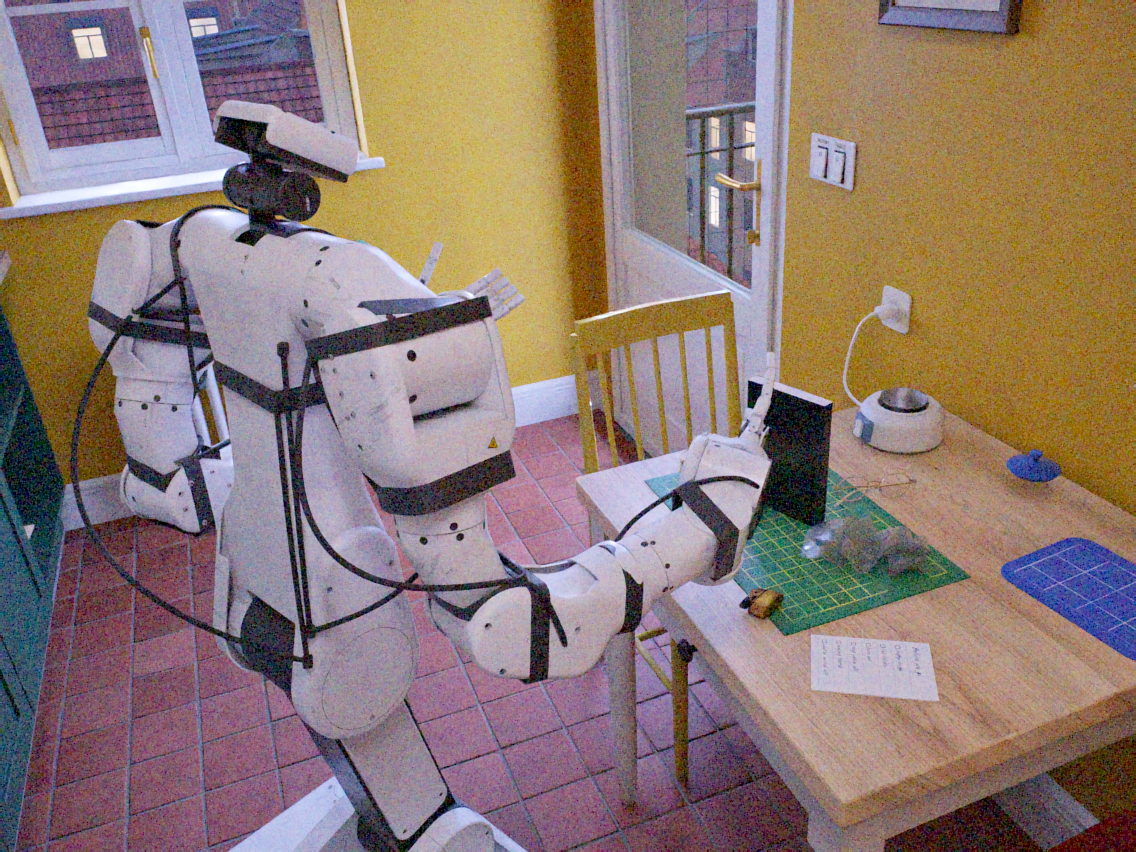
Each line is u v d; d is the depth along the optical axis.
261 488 1.037
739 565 1.098
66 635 2.593
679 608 1.332
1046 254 1.523
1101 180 1.399
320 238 0.912
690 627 1.309
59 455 2.990
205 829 1.986
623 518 1.537
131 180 2.888
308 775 2.097
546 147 3.168
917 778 1.047
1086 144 1.409
